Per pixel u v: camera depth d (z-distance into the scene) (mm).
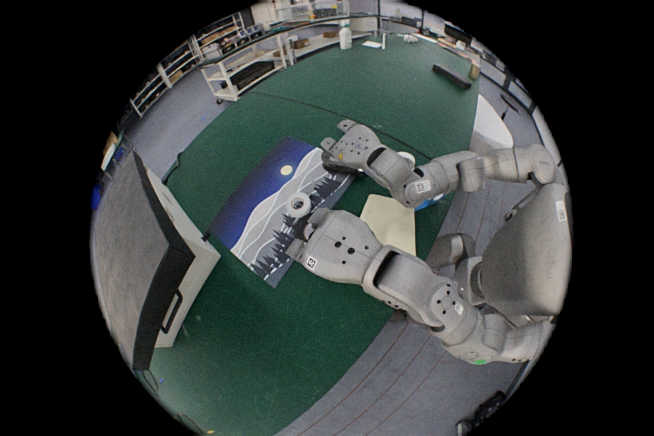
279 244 450
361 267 221
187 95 2407
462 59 915
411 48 869
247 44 1172
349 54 778
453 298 187
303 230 403
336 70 696
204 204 505
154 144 1963
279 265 436
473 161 271
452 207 1303
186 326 396
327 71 696
